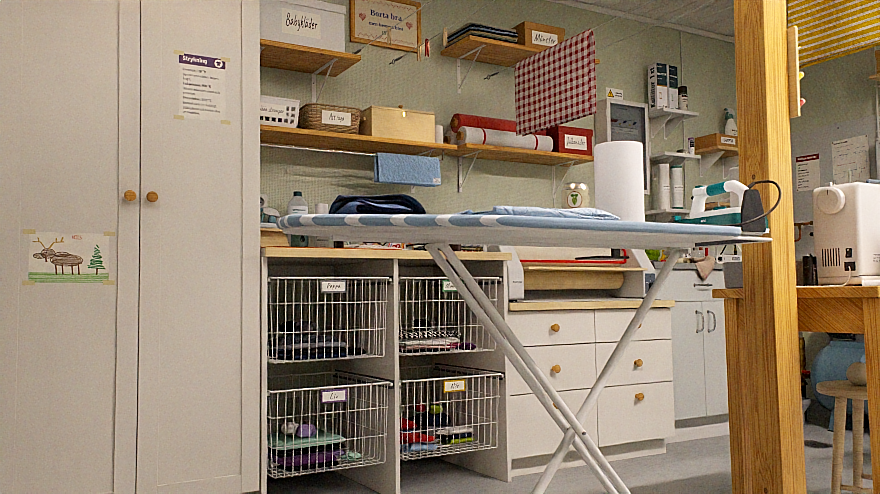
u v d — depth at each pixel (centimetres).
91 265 231.0
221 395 248.1
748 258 208.2
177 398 241.2
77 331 228.1
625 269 343.8
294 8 301.9
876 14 229.7
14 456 218.5
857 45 234.2
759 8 207.1
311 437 290.8
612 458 337.1
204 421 244.9
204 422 244.9
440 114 364.2
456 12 372.3
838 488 225.0
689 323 379.6
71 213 229.2
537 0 398.3
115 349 233.0
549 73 330.8
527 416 308.1
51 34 229.6
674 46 448.2
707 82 460.8
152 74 242.5
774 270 202.1
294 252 257.8
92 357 229.8
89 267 230.7
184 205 245.7
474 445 321.1
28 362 221.4
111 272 233.7
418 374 349.9
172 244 243.1
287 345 277.4
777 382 200.2
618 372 334.1
